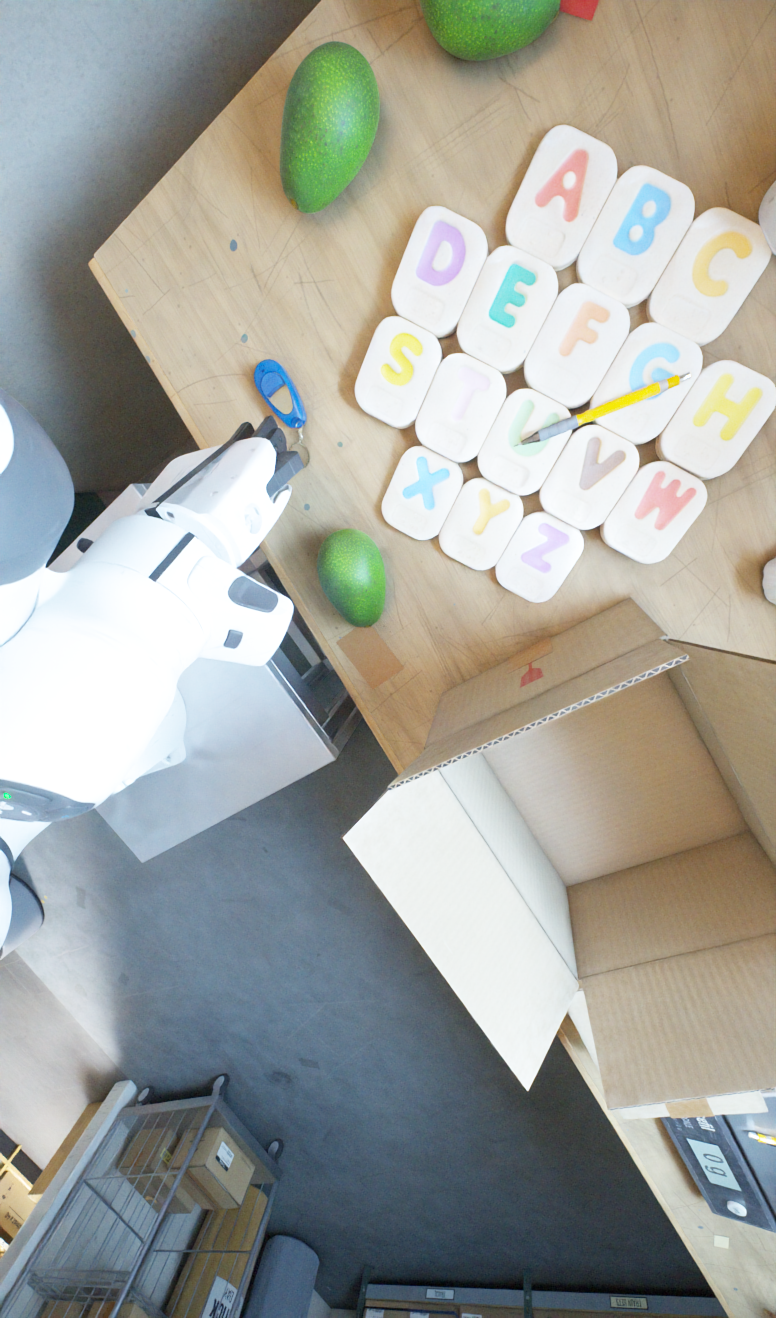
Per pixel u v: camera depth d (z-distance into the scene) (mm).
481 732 381
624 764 558
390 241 442
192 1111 2449
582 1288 2534
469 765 536
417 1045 2165
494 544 502
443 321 438
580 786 580
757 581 471
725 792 544
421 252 424
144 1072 2737
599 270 410
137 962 2401
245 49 565
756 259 385
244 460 366
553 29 374
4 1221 3232
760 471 441
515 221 410
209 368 513
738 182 381
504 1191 2393
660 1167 781
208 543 347
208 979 2326
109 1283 2386
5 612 227
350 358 481
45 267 683
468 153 409
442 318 437
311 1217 2889
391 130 415
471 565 514
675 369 413
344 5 395
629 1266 2382
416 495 503
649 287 406
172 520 338
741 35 355
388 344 454
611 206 394
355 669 596
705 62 363
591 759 565
